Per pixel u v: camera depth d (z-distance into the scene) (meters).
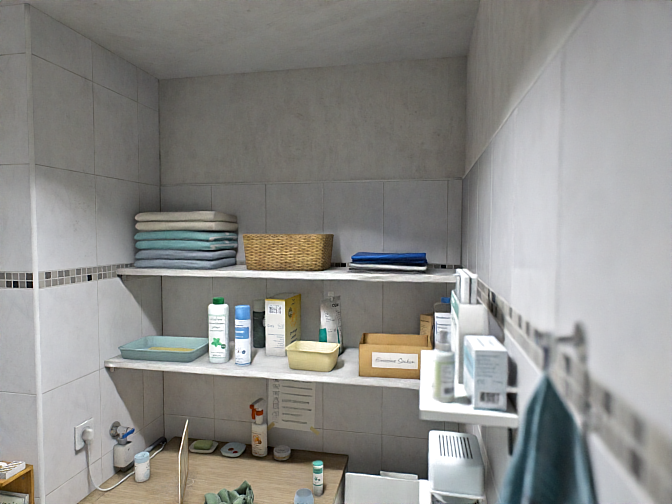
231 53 1.682
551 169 0.519
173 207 1.974
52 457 1.421
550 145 0.524
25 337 1.370
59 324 1.443
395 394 1.808
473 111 1.447
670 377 0.266
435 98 1.730
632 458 0.313
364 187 1.794
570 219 0.450
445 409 0.700
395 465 1.821
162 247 1.700
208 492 1.586
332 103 1.815
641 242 0.303
